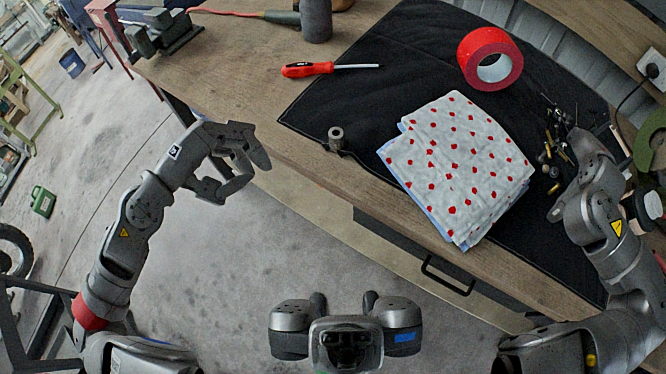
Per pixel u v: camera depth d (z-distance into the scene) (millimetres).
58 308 636
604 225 153
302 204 1141
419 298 1118
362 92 466
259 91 479
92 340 137
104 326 191
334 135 399
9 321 303
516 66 395
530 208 358
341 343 366
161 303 1107
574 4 380
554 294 292
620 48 354
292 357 450
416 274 994
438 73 489
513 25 644
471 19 604
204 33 601
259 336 1058
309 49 530
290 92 473
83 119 1782
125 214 222
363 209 399
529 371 92
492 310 896
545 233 337
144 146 1557
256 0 668
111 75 2044
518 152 344
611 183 164
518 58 377
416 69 494
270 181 1193
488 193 326
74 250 1209
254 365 991
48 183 1473
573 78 514
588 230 165
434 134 369
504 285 316
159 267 1195
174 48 564
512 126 430
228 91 485
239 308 1117
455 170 343
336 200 1144
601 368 79
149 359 108
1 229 790
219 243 1260
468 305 918
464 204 329
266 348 1032
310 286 1165
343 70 487
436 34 556
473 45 387
